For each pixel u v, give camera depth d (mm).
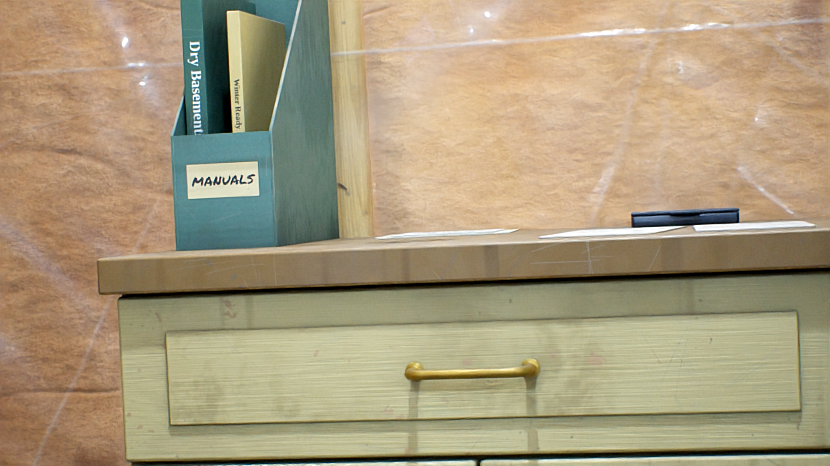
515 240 1646
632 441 1625
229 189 1828
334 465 1679
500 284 1644
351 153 2090
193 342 1696
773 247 1578
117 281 1693
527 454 1664
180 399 1700
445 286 1653
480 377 1609
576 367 1628
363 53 2095
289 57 1893
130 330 1711
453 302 1652
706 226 1754
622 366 1620
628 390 1620
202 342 1694
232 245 1830
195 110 1869
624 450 1627
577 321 1627
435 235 1925
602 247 1606
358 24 2085
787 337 1592
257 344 1684
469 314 1649
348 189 2092
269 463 1696
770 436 1602
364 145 2088
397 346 1659
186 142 1835
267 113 1951
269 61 1967
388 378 1661
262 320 1686
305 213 1929
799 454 1600
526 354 1636
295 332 1677
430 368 1654
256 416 1686
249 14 1902
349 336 1667
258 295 1686
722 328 1603
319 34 2016
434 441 1659
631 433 1625
